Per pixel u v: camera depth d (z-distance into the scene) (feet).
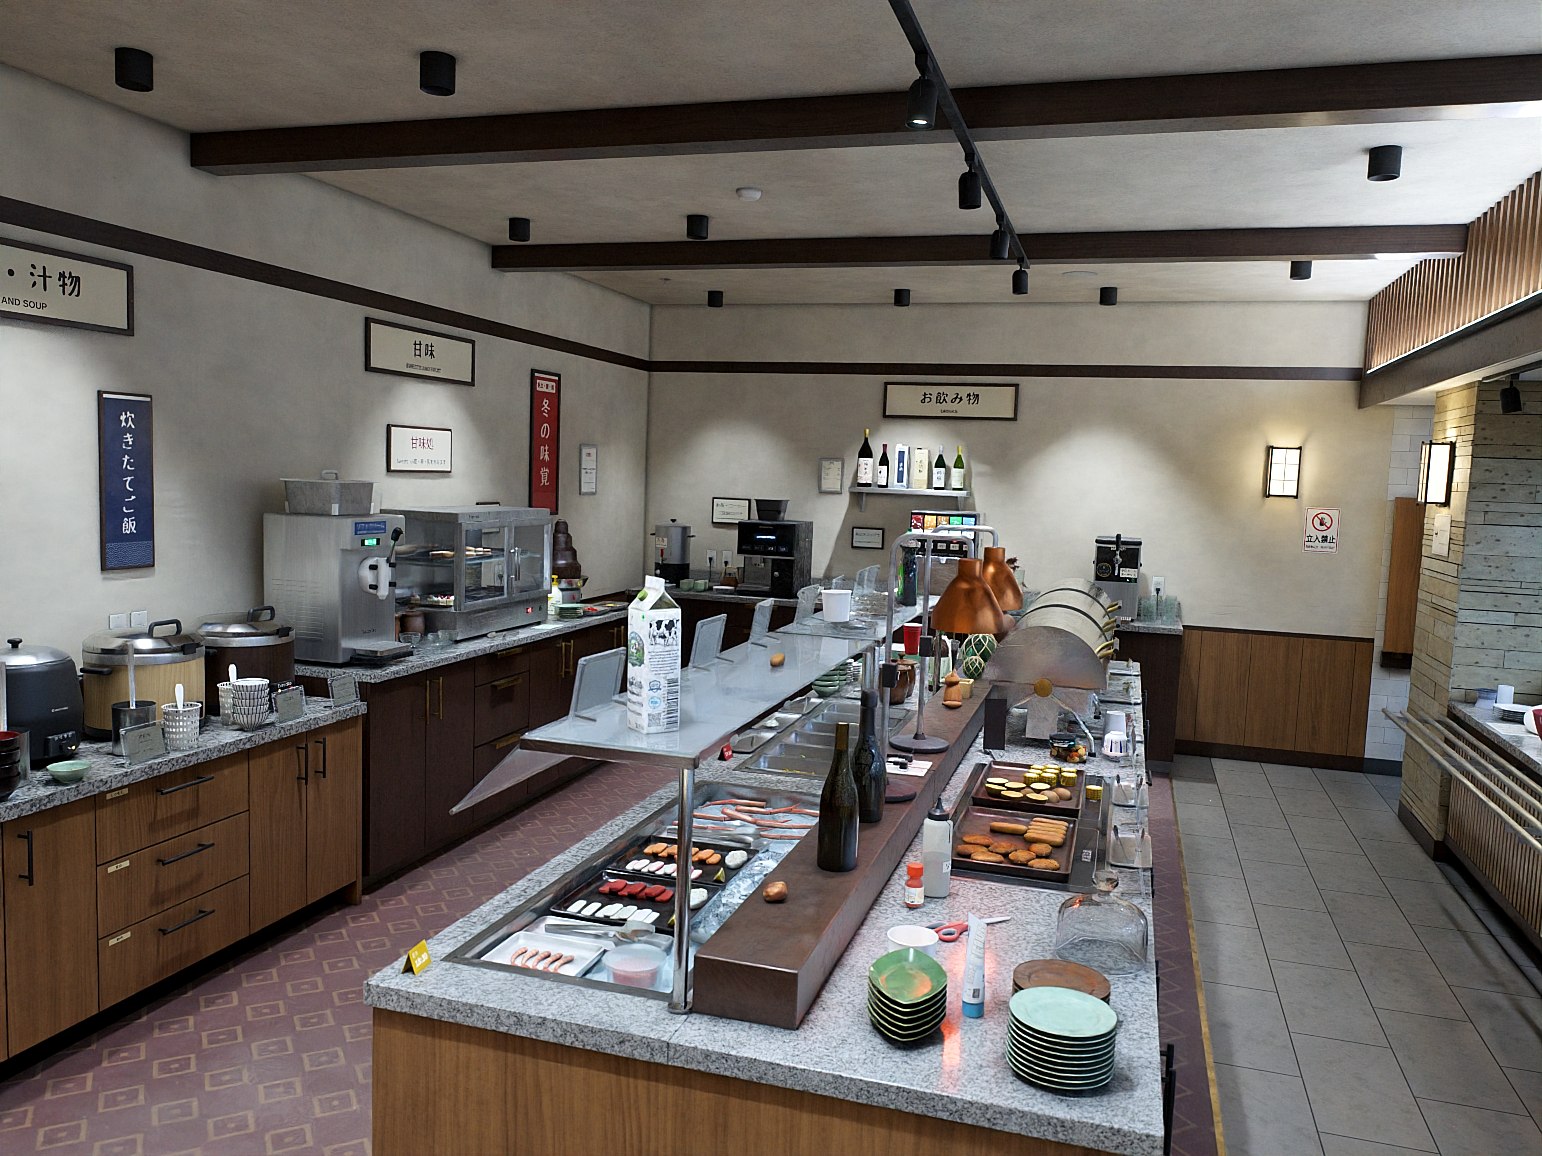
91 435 12.862
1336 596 23.436
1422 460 18.946
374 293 17.438
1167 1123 6.332
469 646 17.047
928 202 16.012
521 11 9.744
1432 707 18.679
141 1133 9.629
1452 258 16.788
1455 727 16.873
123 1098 10.135
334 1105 10.150
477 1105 6.321
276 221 15.383
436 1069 6.381
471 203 17.159
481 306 20.287
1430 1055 11.803
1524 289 13.507
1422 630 19.599
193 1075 10.549
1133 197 15.298
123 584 13.401
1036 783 10.742
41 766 11.061
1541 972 13.976
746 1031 6.039
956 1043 5.996
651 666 6.385
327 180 16.053
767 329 26.479
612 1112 6.077
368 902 14.777
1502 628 17.532
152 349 13.583
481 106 12.415
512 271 20.798
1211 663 24.239
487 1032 6.265
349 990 12.335
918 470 25.337
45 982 10.380
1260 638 23.919
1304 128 12.103
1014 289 17.415
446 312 19.275
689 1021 6.125
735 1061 5.809
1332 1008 12.791
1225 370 23.705
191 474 14.266
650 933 7.449
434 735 16.103
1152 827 19.278
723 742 24.106
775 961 6.142
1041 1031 5.591
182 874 11.842
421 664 15.553
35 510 12.262
